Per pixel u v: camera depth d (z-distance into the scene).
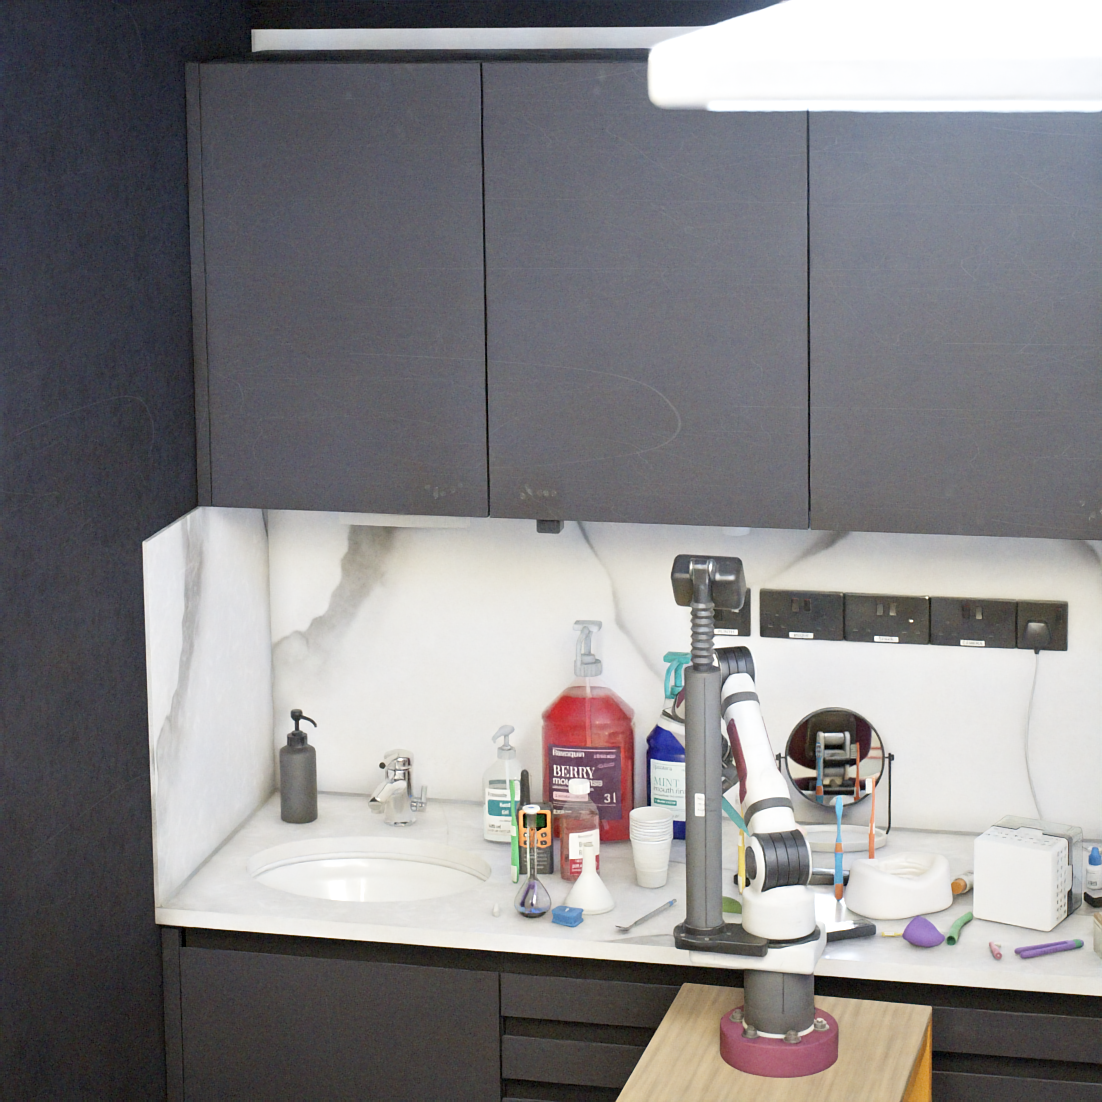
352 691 5.071
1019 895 4.379
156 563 4.516
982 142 4.330
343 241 4.607
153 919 4.543
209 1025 4.570
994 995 4.270
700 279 4.466
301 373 4.653
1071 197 4.306
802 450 4.457
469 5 4.877
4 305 3.938
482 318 4.564
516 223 4.531
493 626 4.990
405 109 4.555
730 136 4.427
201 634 4.730
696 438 4.498
